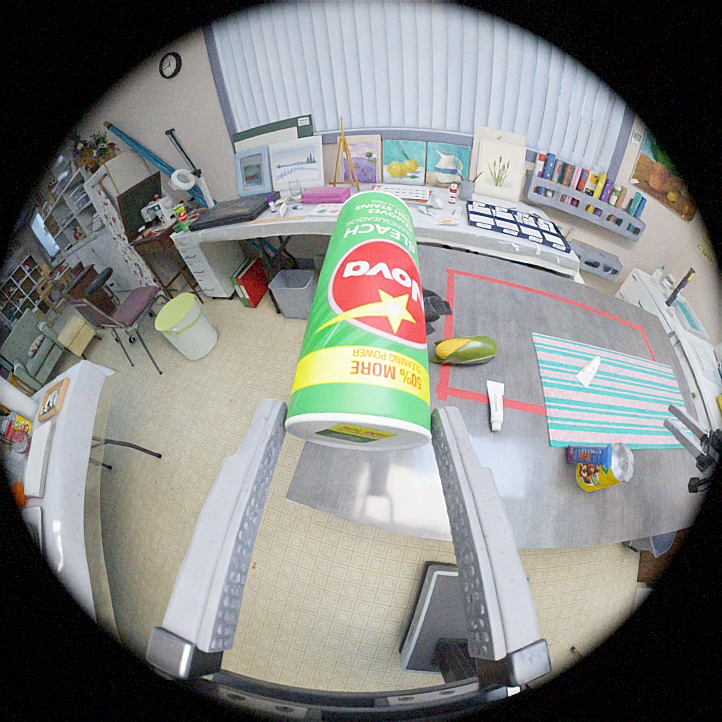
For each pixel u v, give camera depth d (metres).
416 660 0.418
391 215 0.147
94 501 0.916
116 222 1.225
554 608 0.541
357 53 0.631
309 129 1.005
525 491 0.347
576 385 0.443
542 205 1.043
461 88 0.698
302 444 1.162
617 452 0.264
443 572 0.611
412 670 0.393
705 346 0.468
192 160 1.217
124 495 0.974
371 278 0.112
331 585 0.778
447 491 0.081
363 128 1.074
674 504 0.214
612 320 0.549
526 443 0.397
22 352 1.247
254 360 1.479
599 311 0.573
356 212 0.149
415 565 0.807
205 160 1.224
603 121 0.478
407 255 0.132
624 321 0.543
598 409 0.401
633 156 0.495
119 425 1.258
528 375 0.478
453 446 0.086
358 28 0.488
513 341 0.533
